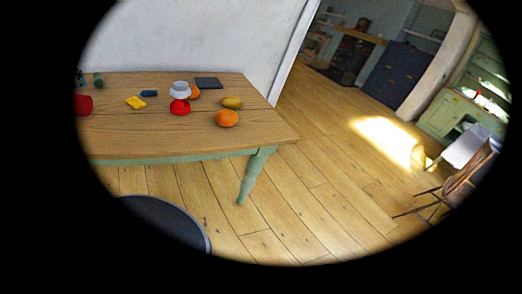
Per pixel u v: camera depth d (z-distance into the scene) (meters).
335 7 4.476
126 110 0.459
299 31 0.926
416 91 2.562
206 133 0.487
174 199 0.843
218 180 1.084
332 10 4.574
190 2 0.621
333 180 1.327
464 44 2.101
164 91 0.614
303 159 1.481
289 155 1.488
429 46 2.780
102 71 0.609
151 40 0.654
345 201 1.145
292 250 0.710
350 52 3.720
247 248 0.671
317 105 2.480
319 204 1.085
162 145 0.398
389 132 2.273
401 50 2.854
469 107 1.977
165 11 0.598
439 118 2.363
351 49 4.022
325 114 2.302
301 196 1.125
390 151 1.869
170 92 0.473
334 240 0.814
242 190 0.812
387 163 1.660
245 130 0.545
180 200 0.852
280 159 1.420
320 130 1.945
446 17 2.375
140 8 0.531
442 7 2.357
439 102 2.357
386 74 3.139
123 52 0.618
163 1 0.562
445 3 2.289
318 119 2.147
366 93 3.484
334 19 4.557
